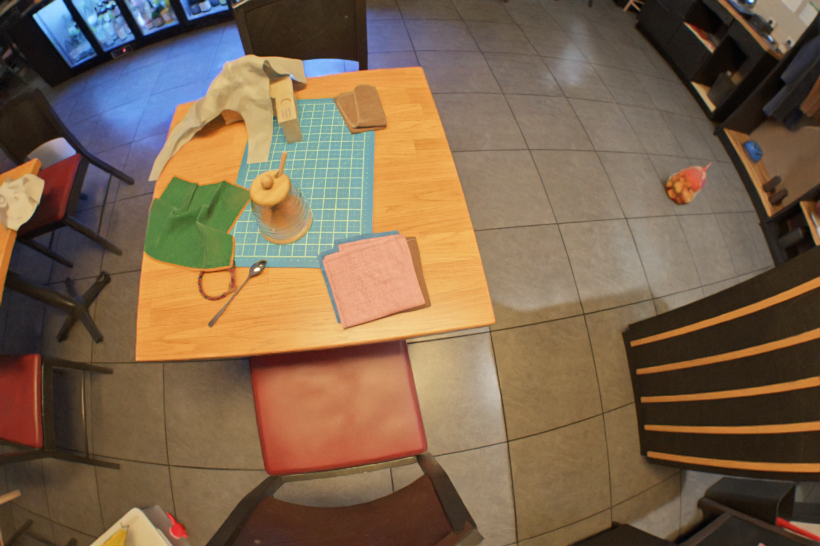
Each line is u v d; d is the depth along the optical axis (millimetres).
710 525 736
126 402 1193
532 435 1160
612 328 1299
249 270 596
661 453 940
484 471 1117
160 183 686
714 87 1697
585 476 1081
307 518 573
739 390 613
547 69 1903
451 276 603
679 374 907
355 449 751
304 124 729
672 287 1359
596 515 1011
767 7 945
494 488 1091
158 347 557
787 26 843
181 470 1105
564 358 1262
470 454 1143
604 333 1293
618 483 1053
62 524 929
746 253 1427
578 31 2150
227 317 578
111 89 1947
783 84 1057
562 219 1488
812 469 264
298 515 581
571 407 1189
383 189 667
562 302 1346
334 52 1083
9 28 1289
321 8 928
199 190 674
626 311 1324
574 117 1740
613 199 1535
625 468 1074
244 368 1263
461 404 1213
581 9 2337
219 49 2008
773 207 1438
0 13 1885
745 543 503
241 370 1260
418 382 1245
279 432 763
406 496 598
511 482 1096
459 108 1732
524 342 1291
